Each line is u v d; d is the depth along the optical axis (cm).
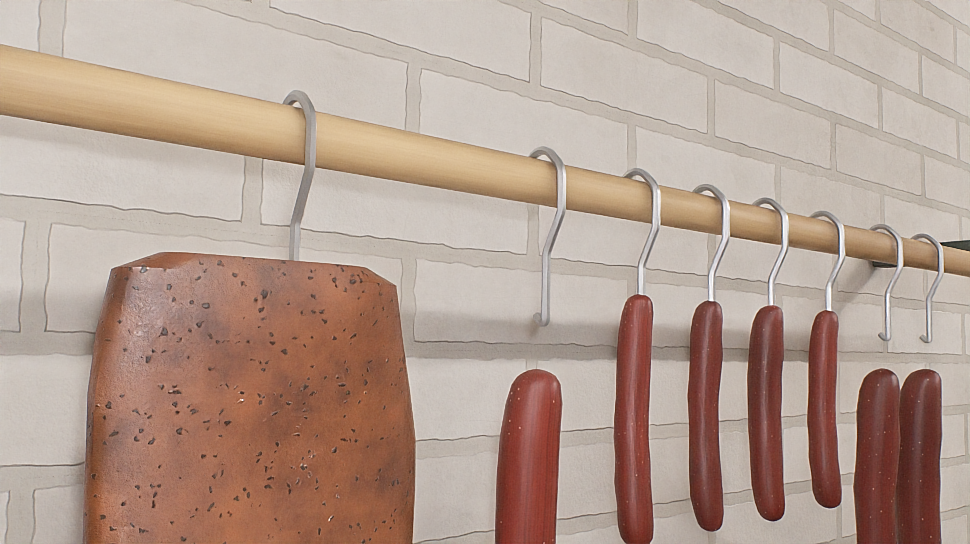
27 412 49.0
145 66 54.4
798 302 102.8
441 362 68.1
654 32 87.8
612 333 81.3
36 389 49.4
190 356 37.2
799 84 105.6
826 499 72.3
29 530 48.7
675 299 87.7
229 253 57.3
